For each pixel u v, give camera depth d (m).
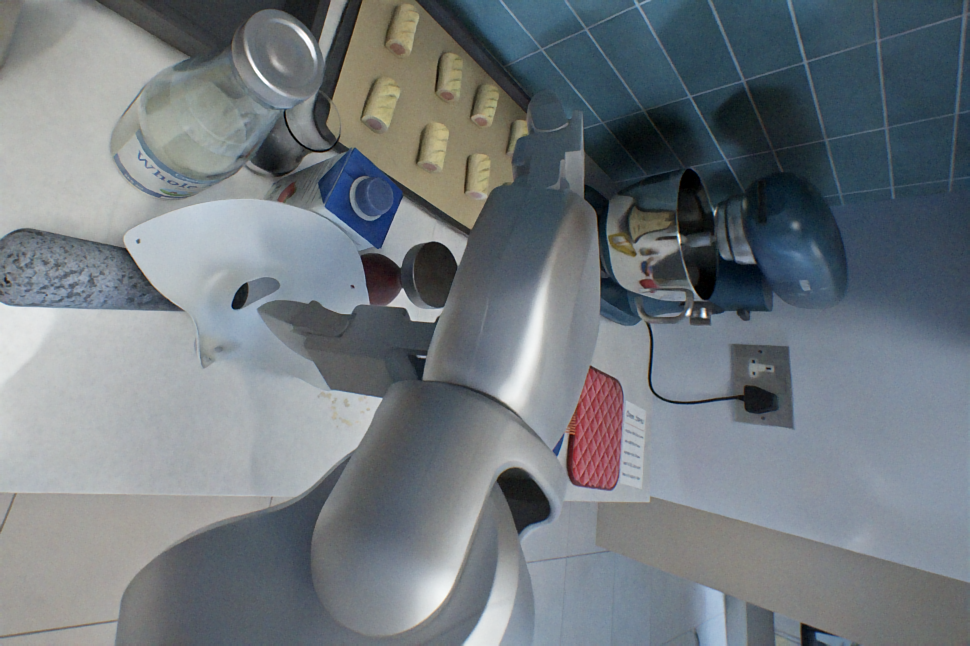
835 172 0.779
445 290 0.398
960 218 0.753
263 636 0.094
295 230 0.325
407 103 0.538
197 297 0.324
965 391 0.687
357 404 0.454
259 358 0.370
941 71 0.562
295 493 0.400
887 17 0.511
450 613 0.092
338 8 0.486
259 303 0.351
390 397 0.129
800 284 0.627
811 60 0.582
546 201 0.151
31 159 0.297
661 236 0.629
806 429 0.795
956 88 0.580
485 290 0.137
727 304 0.773
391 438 0.116
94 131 0.322
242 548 0.108
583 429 0.738
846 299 0.817
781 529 0.775
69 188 0.309
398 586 0.092
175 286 0.312
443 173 0.570
